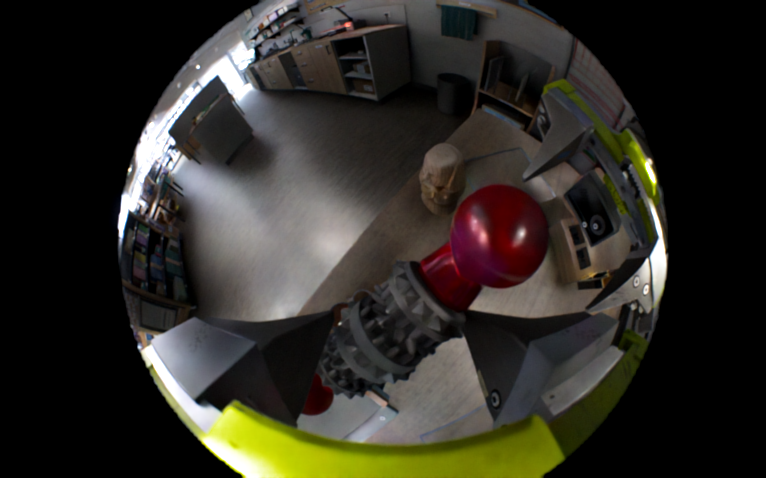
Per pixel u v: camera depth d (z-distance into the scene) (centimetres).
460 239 5.7
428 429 17.2
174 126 104.4
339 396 15.9
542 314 20.3
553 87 6.1
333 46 111.5
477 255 5.2
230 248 137.8
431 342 6.9
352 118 170.1
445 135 148.0
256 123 211.7
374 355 7.0
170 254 112.7
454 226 6.1
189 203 184.3
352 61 142.2
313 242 128.2
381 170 141.3
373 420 17.7
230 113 137.8
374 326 7.5
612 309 16.8
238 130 165.8
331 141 160.9
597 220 10.5
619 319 14.7
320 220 133.2
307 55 132.0
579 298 19.7
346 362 7.5
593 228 11.2
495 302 22.0
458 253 6.0
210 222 155.2
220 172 185.1
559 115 6.5
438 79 127.0
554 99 6.4
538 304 20.9
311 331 6.8
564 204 24.9
